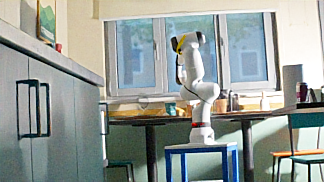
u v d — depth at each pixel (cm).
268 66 426.2
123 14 430.7
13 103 116.3
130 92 432.7
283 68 276.0
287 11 423.2
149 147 377.2
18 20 308.9
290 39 421.3
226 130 418.6
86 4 435.8
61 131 158.2
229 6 424.9
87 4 435.7
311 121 319.0
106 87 436.7
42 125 138.4
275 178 412.7
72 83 176.5
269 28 428.5
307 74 418.1
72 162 169.8
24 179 120.3
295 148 413.4
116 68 435.3
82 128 188.4
